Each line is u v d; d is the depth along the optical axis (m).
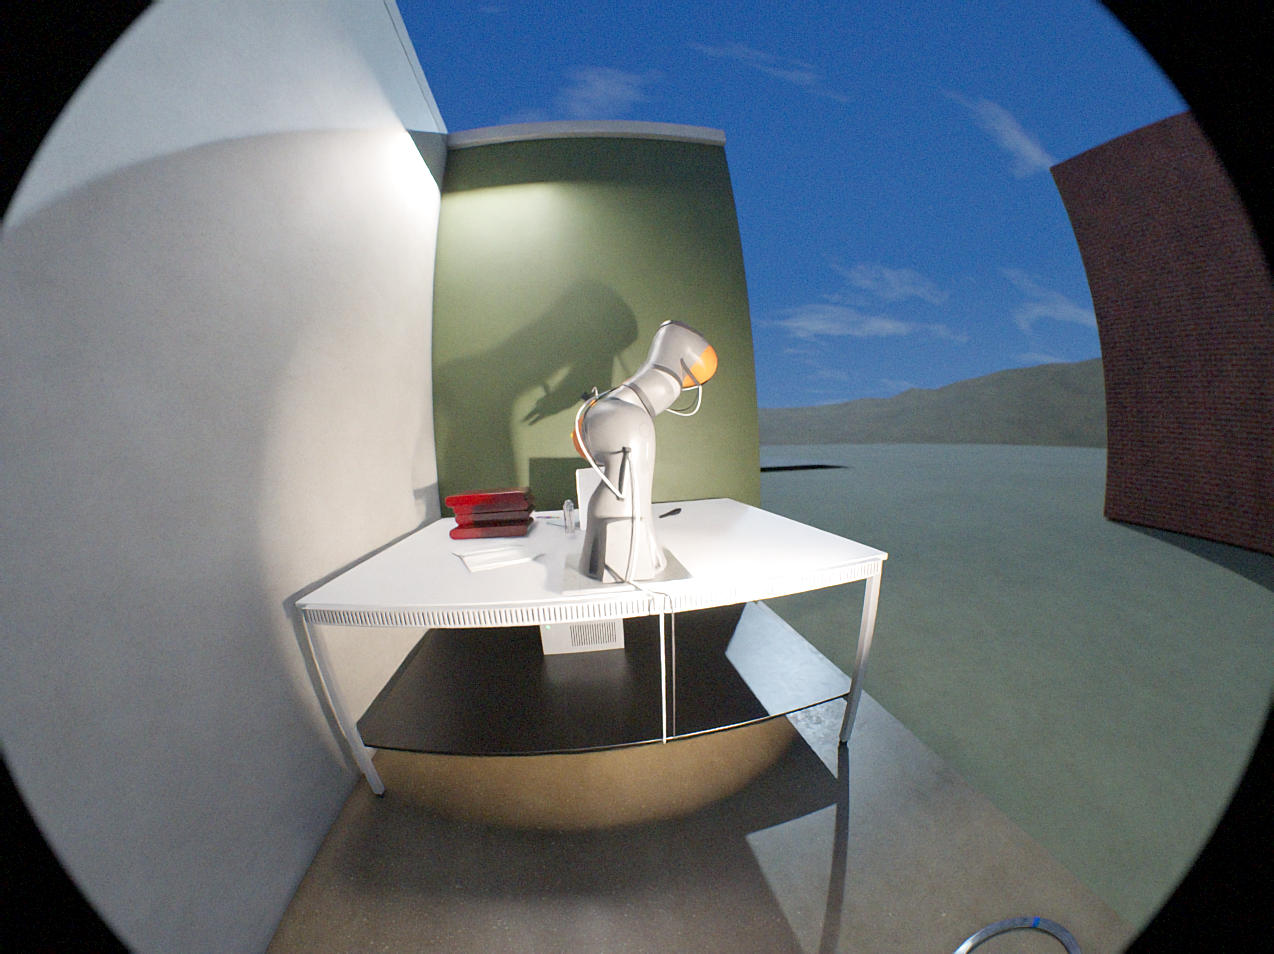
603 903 0.600
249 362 0.693
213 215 0.433
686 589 0.885
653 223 2.138
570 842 0.801
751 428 2.346
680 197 2.133
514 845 0.775
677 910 0.570
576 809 0.929
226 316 0.579
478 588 0.932
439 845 0.732
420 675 1.305
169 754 0.286
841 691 1.082
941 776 0.775
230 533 0.636
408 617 0.790
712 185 2.143
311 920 0.342
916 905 0.397
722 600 0.881
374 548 1.384
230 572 0.620
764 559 1.051
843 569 0.922
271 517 0.800
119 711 0.207
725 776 1.032
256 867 0.343
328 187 0.865
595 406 0.978
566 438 2.230
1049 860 0.278
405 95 1.151
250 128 0.413
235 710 0.524
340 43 0.539
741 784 0.986
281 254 0.736
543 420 2.204
